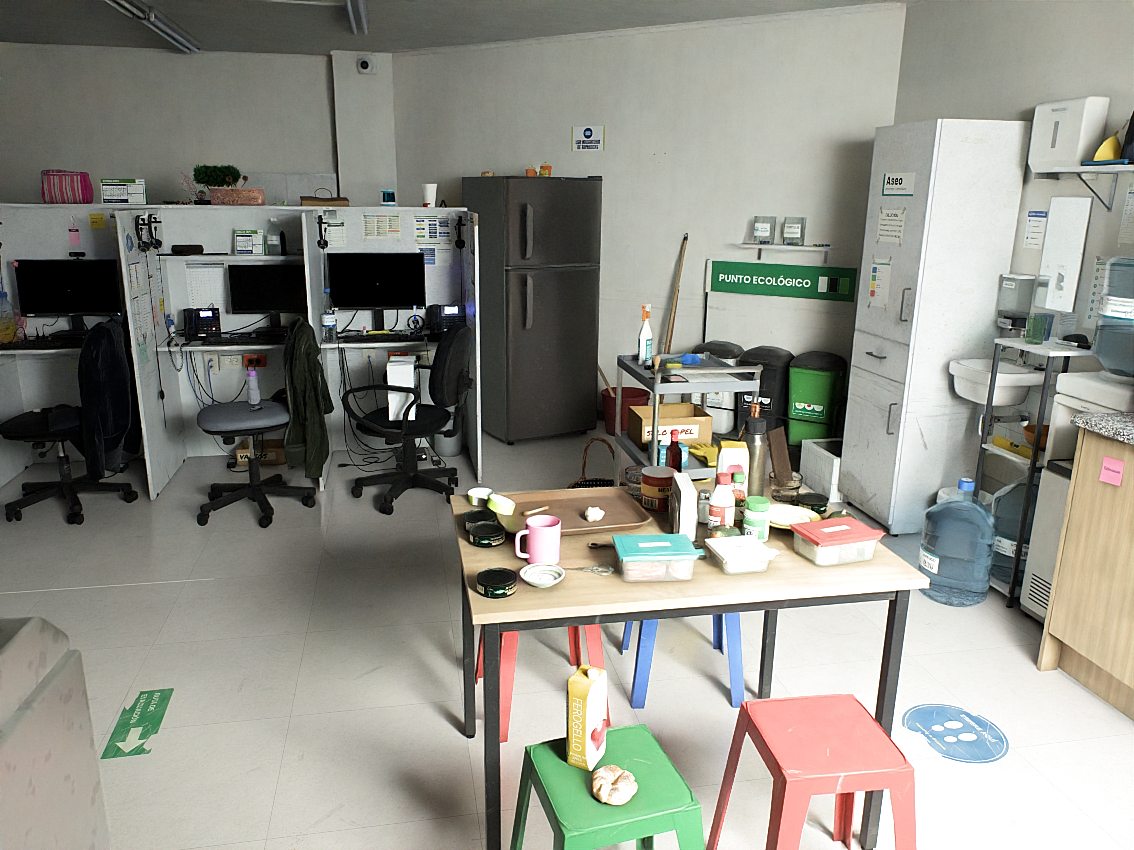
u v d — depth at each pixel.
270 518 4.025
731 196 5.166
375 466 4.951
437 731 2.525
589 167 5.636
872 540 2.068
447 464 5.004
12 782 1.072
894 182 3.820
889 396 3.927
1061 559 2.775
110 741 2.460
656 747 1.748
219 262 4.819
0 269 4.526
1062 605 2.774
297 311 4.795
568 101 5.613
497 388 5.352
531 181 4.956
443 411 4.427
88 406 3.885
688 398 5.618
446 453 5.130
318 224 4.475
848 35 4.624
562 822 1.537
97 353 3.926
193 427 5.033
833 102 4.739
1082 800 2.269
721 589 1.801
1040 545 3.147
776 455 2.388
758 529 2.030
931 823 2.179
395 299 4.922
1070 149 3.271
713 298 5.371
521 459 5.115
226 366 4.938
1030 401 3.676
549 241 5.106
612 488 2.348
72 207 4.509
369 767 2.364
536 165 5.850
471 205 5.339
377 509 4.282
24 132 6.201
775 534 2.097
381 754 2.419
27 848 1.105
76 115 6.234
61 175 4.504
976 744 2.496
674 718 2.603
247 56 6.332
